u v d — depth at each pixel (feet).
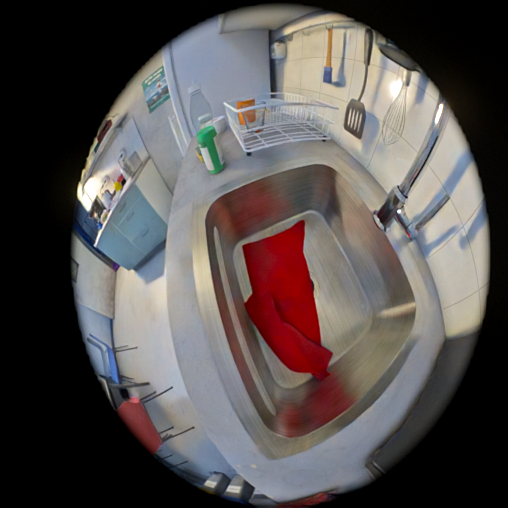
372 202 0.772
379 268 0.794
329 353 0.836
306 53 0.542
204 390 0.356
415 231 0.432
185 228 0.688
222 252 0.896
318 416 0.368
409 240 0.480
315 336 0.908
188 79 0.644
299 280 1.046
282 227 1.295
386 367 0.377
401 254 0.608
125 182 1.510
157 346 2.517
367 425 0.243
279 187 0.972
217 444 0.214
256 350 0.764
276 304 1.004
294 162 0.918
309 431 0.293
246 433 0.280
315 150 1.037
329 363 0.816
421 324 0.414
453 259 0.289
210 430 0.255
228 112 1.052
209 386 0.369
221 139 1.249
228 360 0.426
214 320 0.488
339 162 0.960
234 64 0.835
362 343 0.781
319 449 0.224
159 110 1.306
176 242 0.649
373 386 0.343
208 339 0.454
